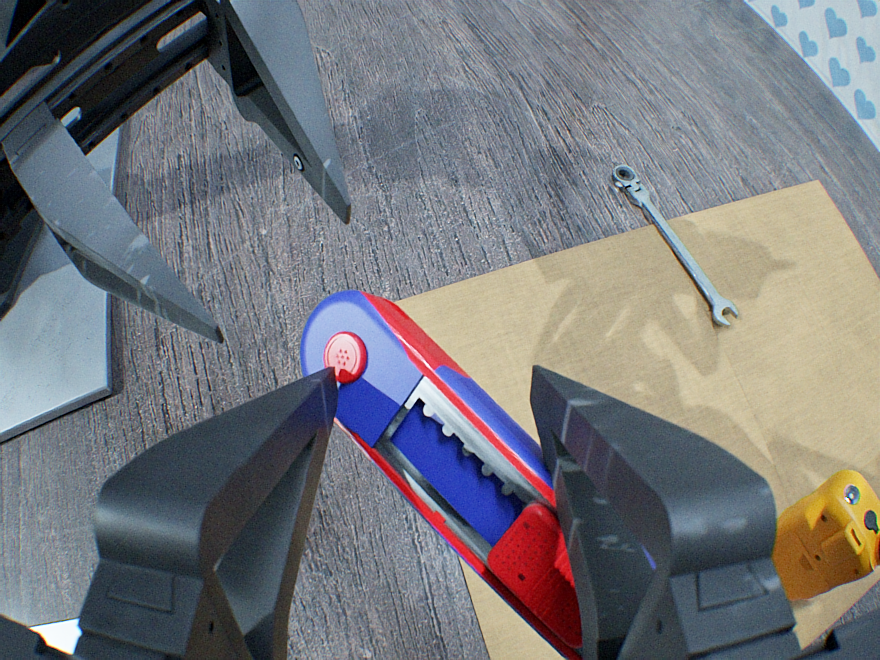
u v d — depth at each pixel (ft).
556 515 0.419
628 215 1.349
